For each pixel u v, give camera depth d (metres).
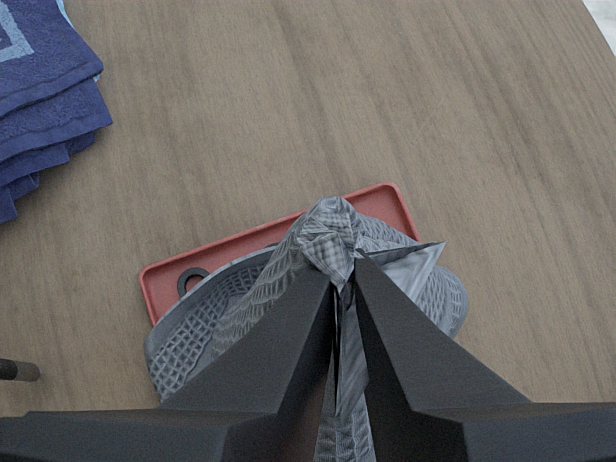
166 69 0.398
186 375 0.320
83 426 0.052
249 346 0.088
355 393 0.102
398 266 0.121
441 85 0.390
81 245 0.363
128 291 0.354
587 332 0.340
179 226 0.366
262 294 0.164
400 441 0.079
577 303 0.346
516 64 0.395
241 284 0.344
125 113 0.389
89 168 0.378
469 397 0.072
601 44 0.401
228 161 0.377
